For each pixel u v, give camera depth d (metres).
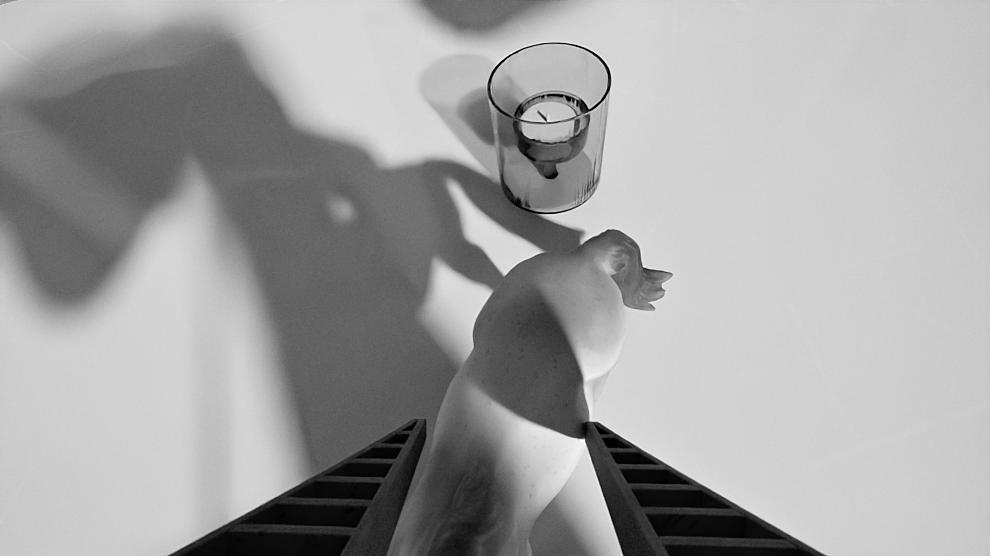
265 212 0.368
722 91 0.369
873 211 0.302
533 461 0.146
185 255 0.357
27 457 0.294
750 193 0.320
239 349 0.312
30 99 0.486
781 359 0.265
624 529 0.103
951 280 0.274
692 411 0.257
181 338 0.322
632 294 0.233
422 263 0.327
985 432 0.235
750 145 0.340
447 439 0.150
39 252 0.378
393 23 0.470
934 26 0.374
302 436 0.278
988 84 0.340
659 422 0.257
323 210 0.362
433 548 0.118
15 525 0.274
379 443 0.134
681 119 0.360
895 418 0.243
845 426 0.244
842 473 0.234
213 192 0.386
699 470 0.243
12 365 0.329
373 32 0.467
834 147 0.330
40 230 0.390
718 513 0.096
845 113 0.343
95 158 0.427
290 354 0.305
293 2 0.513
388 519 0.106
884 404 0.247
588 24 0.430
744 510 0.097
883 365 0.256
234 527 0.090
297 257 0.343
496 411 0.147
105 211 0.392
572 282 0.165
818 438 0.243
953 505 0.222
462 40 0.442
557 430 0.149
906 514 0.223
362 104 0.416
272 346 0.310
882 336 0.264
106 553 0.260
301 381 0.295
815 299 0.279
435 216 0.345
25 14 0.578
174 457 0.282
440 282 0.317
